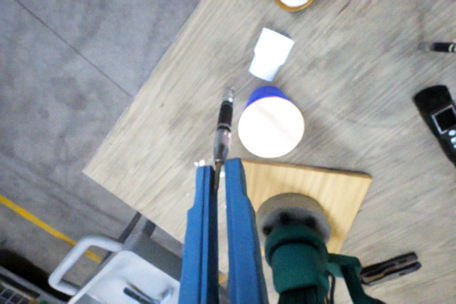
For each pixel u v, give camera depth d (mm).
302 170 451
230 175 147
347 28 352
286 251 389
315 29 358
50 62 1265
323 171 450
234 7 359
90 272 2127
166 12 1081
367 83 383
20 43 1239
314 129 430
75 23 1156
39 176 1663
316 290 334
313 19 352
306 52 374
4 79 1349
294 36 366
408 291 588
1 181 1738
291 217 448
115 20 1125
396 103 391
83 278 2187
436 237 503
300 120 294
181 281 110
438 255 524
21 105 1413
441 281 558
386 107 396
